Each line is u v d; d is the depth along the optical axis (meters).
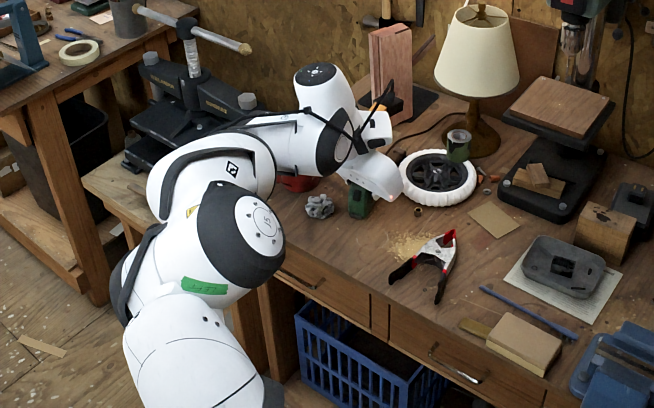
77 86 1.939
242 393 0.607
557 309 1.087
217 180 0.733
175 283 0.673
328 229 1.283
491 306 1.105
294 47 1.935
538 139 1.426
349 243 1.249
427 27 1.594
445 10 1.538
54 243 2.276
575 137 1.154
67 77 1.831
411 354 1.229
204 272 0.667
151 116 1.861
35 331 2.204
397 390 1.717
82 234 2.124
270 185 0.871
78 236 2.113
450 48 1.331
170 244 0.690
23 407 1.958
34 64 1.869
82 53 1.930
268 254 0.676
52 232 2.322
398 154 1.419
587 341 1.029
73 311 2.273
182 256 0.676
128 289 0.699
